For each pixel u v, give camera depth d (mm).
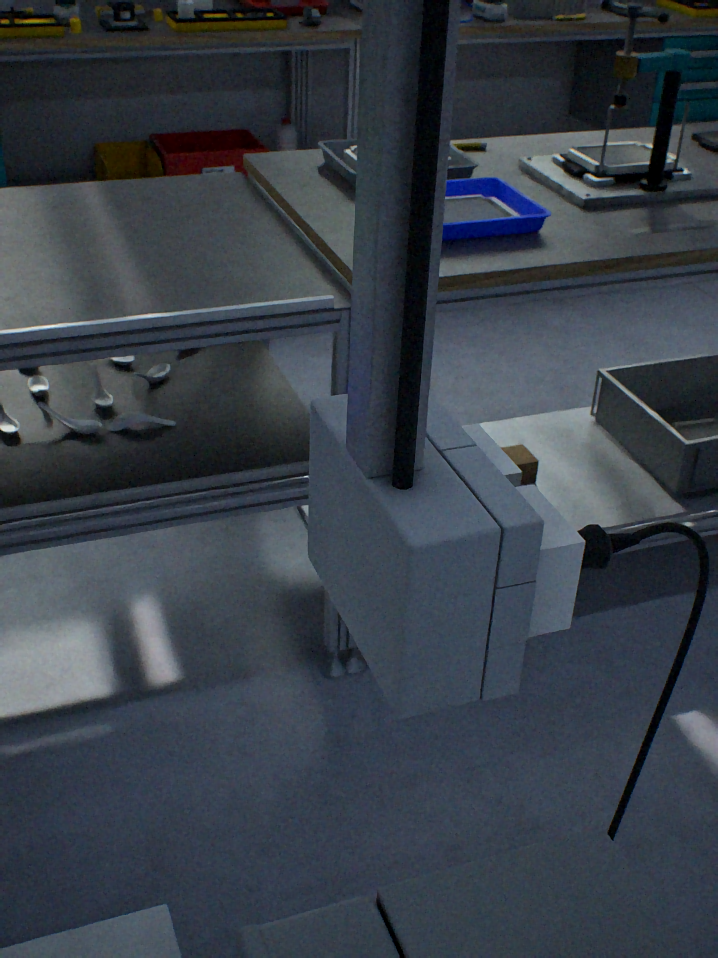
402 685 721
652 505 2669
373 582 738
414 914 743
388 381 688
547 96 5146
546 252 2167
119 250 2197
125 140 4593
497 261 2117
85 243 2221
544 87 5117
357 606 779
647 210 2400
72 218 2336
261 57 4612
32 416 2366
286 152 2650
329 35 3881
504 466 806
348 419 734
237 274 2119
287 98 4736
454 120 5048
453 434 773
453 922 739
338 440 763
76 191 2479
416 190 611
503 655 738
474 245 2183
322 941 724
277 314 1974
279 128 4519
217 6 4154
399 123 605
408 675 717
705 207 2432
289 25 3911
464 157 2543
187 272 2117
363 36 610
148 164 4509
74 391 2465
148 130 4605
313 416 807
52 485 2148
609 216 2358
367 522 730
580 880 771
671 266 2216
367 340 677
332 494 793
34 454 2240
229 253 2207
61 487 2143
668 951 727
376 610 741
